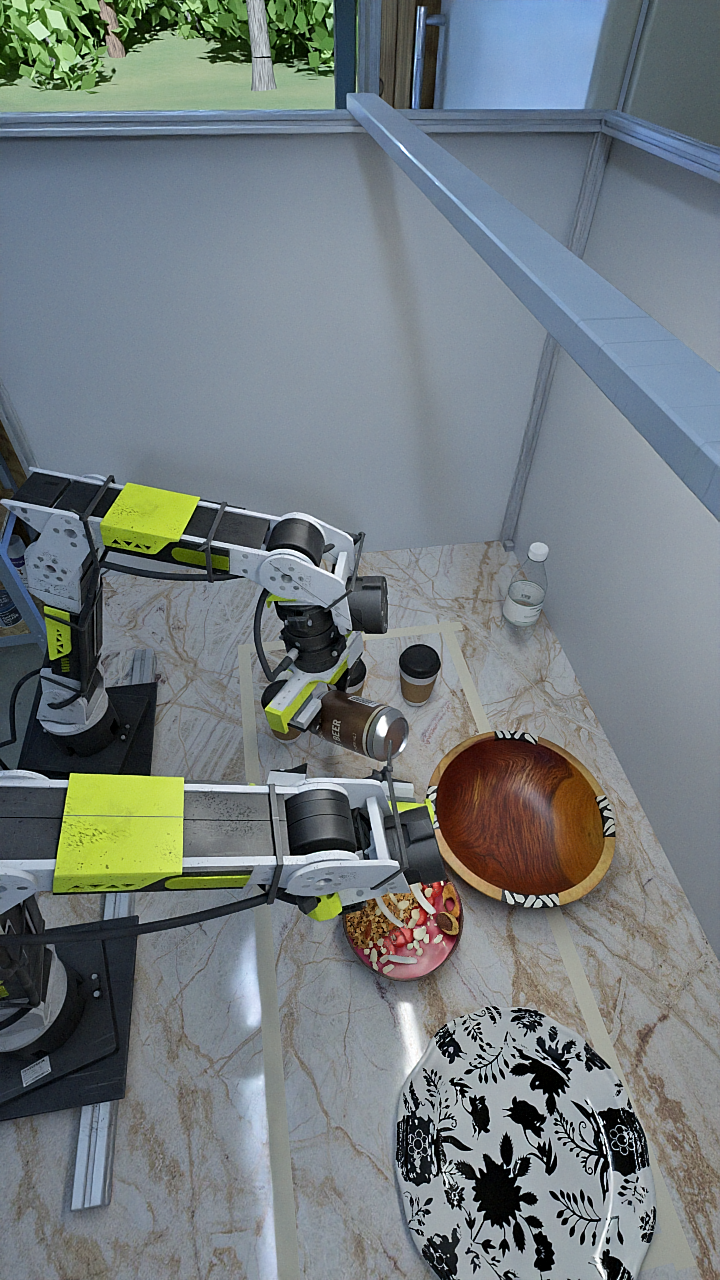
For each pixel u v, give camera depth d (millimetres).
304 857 424
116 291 849
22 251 797
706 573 708
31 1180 613
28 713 1909
